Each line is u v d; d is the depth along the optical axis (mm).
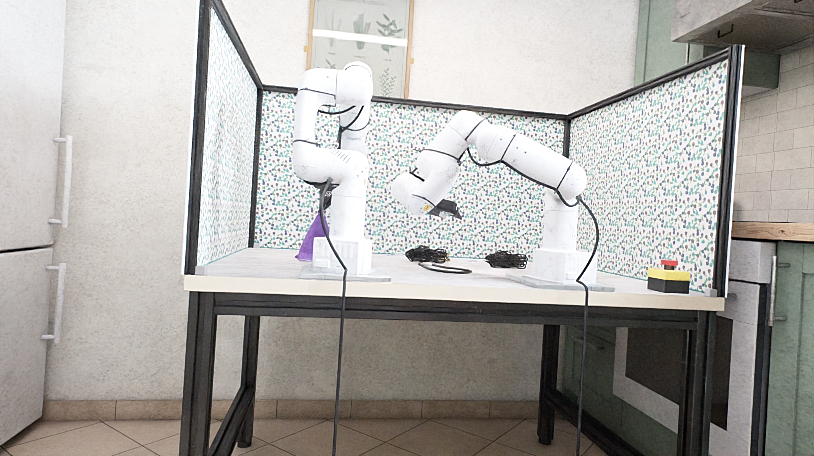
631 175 1652
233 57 1420
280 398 2157
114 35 2033
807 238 1165
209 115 1181
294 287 1082
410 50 2204
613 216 1740
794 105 1924
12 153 1660
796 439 1217
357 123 1353
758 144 2070
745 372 1306
